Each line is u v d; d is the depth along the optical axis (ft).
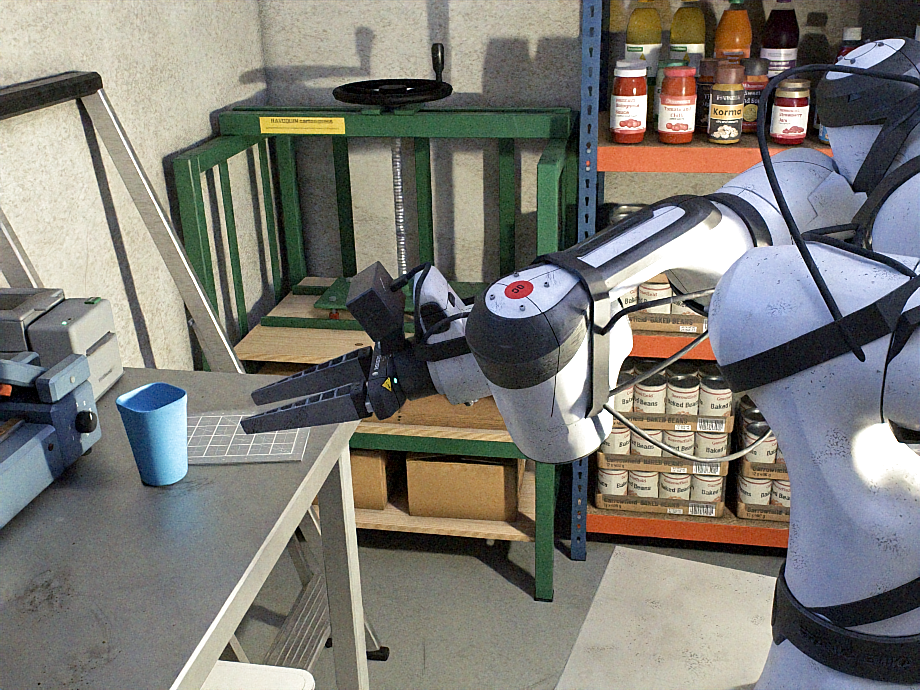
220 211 7.539
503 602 7.427
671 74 6.345
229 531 3.182
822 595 2.173
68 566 3.026
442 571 7.810
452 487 7.430
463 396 2.909
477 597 7.491
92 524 3.243
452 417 6.999
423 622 7.235
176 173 6.546
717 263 2.716
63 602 2.861
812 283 1.996
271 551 3.163
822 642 2.188
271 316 7.610
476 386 2.877
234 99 7.699
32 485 3.317
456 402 2.941
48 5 5.269
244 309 7.659
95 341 4.055
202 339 6.143
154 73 6.431
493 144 8.203
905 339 1.869
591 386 2.539
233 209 7.778
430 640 7.048
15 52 5.013
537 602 7.417
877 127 2.702
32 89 4.921
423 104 7.217
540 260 2.583
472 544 8.146
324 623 6.144
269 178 8.045
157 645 2.674
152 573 2.981
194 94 7.014
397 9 7.900
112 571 2.996
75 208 5.605
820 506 2.106
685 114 6.412
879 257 1.964
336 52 8.129
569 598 7.452
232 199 7.750
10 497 3.202
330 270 8.945
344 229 8.517
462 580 7.694
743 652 2.758
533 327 2.386
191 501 3.359
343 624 4.588
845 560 2.101
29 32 5.118
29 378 3.409
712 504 7.553
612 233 2.636
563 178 7.477
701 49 6.996
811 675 2.249
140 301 6.388
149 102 6.384
